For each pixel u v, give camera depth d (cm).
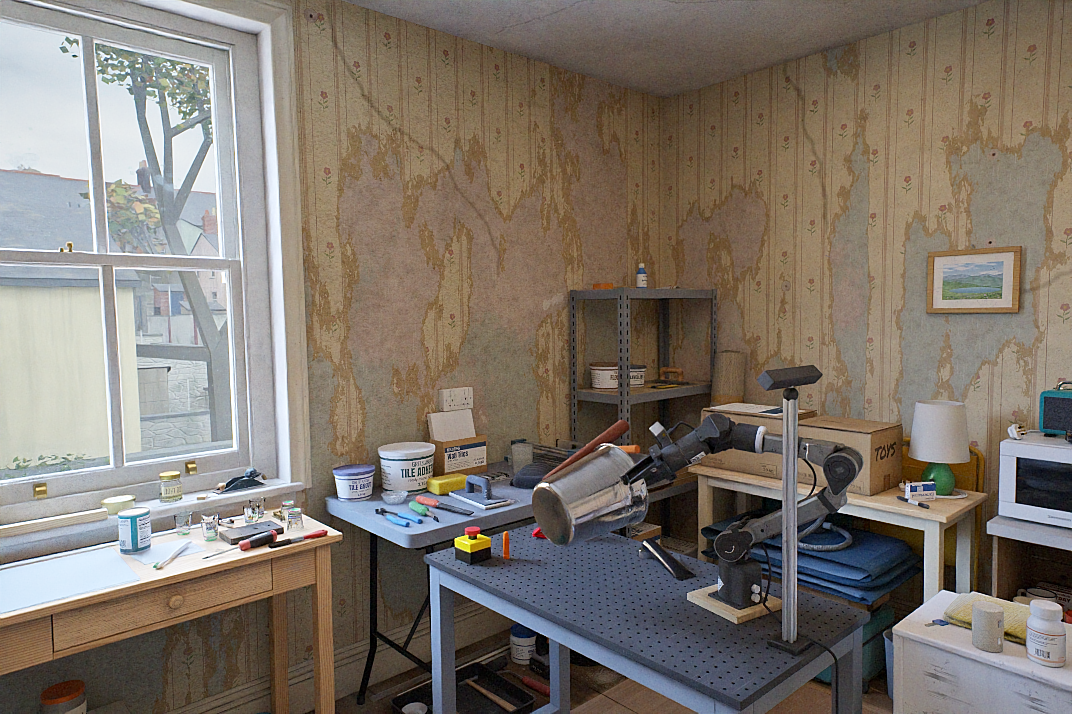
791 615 132.5
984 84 268.3
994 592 237.4
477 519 224.5
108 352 221.2
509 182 308.7
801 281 325.5
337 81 253.8
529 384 321.6
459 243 292.2
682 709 252.4
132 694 218.5
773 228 334.4
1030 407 263.2
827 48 309.2
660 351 379.6
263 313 249.6
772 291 336.6
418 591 286.1
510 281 311.5
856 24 283.9
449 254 289.1
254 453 250.0
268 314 250.8
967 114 272.9
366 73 261.2
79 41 218.8
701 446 149.9
